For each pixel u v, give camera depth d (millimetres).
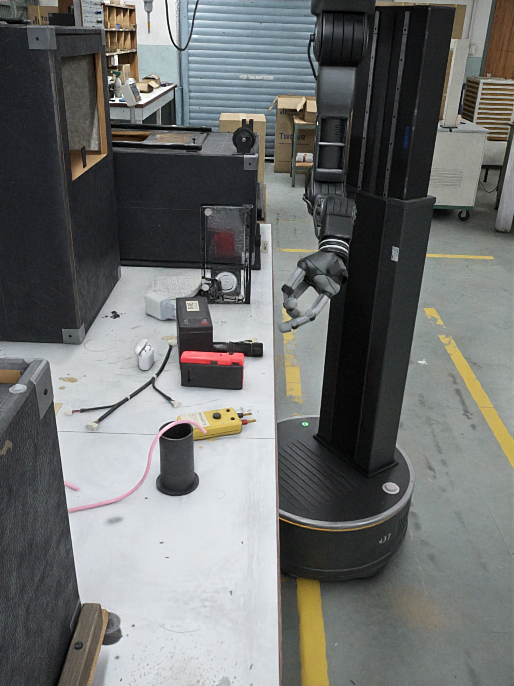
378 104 1482
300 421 2080
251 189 1680
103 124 1461
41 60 1077
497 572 1850
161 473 910
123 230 1733
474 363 3038
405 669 1556
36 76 1088
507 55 7036
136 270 1734
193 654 677
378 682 1522
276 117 6762
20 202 1187
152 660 669
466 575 1835
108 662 665
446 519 2046
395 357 1690
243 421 1056
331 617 1686
